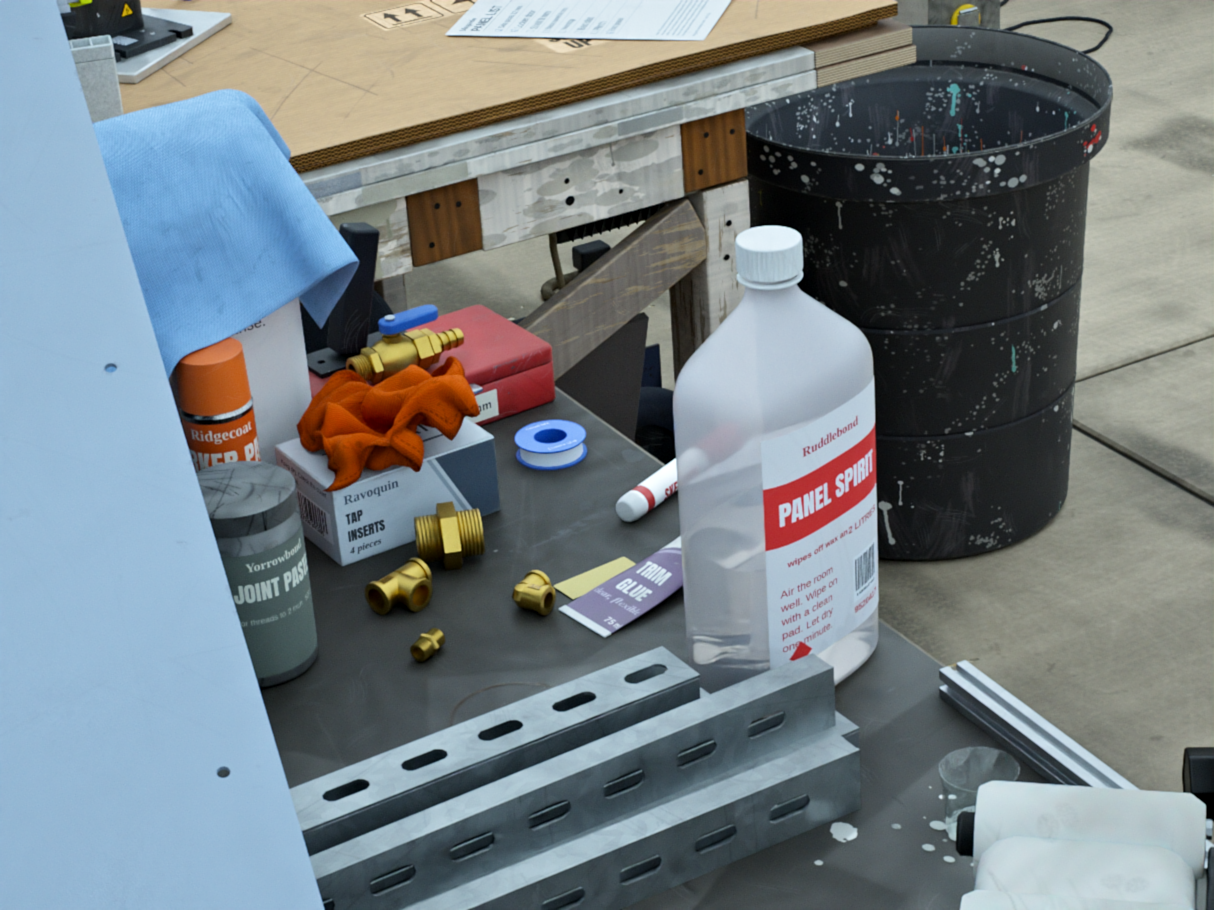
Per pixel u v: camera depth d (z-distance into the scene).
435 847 1.437
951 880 1.466
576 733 1.521
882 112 3.792
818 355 1.552
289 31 2.992
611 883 1.450
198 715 1.292
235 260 1.835
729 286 2.966
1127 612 3.480
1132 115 5.148
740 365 1.533
